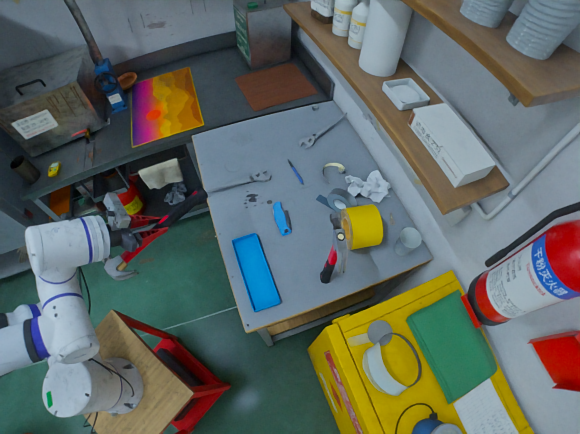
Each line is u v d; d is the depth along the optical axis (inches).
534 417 25.87
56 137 47.61
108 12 46.84
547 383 23.50
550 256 15.80
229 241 40.96
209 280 70.30
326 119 52.63
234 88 56.85
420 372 28.64
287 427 54.74
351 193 44.21
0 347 15.94
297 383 59.43
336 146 49.50
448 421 26.62
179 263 72.17
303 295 37.52
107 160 48.03
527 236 19.33
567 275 14.74
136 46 55.94
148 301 67.22
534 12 12.59
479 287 24.44
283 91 56.20
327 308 60.88
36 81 39.02
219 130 51.07
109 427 30.42
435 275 41.00
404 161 40.42
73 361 19.34
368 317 32.76
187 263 72.23
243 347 63.00
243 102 54.70
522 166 22.00
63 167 47.51
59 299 19.80
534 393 25.27
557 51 14.64
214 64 61.33
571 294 15.31
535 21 12.69
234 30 62.30
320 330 65.09
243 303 36.90
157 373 34.58
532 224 22.49
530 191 21.86
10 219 43.64
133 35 53.43
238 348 62.86
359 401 28.41
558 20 12.12
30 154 47.43
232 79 58.37
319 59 55.35
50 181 45.97
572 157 17.14
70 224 20.17
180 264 72.06
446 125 24.29
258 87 56.79
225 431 53.87
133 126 51.82
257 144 49.47
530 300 18.30
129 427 30.70
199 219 78.21
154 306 66.71
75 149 49.62
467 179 22.70
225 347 62.87
